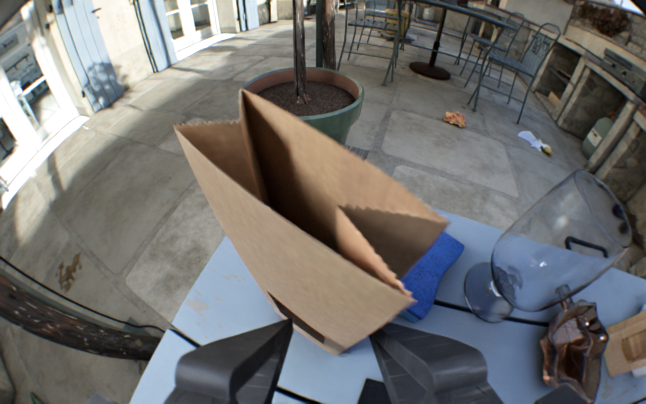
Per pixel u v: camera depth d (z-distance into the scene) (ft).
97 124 4.799
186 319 0.636
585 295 0.636
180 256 2.543
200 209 3.012
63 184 3.262
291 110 2.249
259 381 0.271
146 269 2.380
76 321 0.944
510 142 4.392
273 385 0.277
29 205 2.812
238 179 0.237
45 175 3.458
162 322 2.012
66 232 2.546
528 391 0.448
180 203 3.076
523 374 0.495
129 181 3.329
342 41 8.724
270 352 0.282
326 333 0.323
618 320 0.500
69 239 2.478
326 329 0.292
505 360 0.543
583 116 4.678
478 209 3.128
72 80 4.074
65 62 3.561
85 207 2.914
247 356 0.215
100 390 1.293
